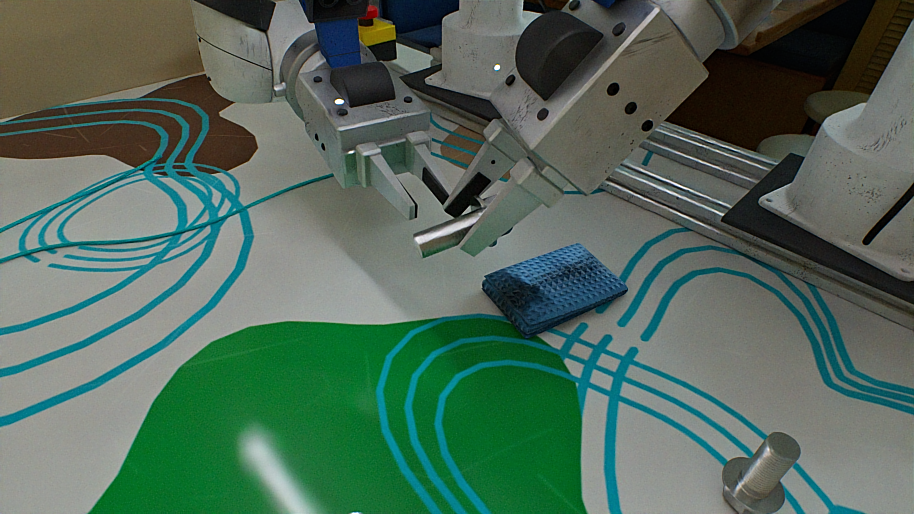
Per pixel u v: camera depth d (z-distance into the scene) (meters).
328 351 0.369
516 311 0.385
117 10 0.683
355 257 0.452
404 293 0.418
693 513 0.285
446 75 0.666
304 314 0.397
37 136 0.615
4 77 0.633
